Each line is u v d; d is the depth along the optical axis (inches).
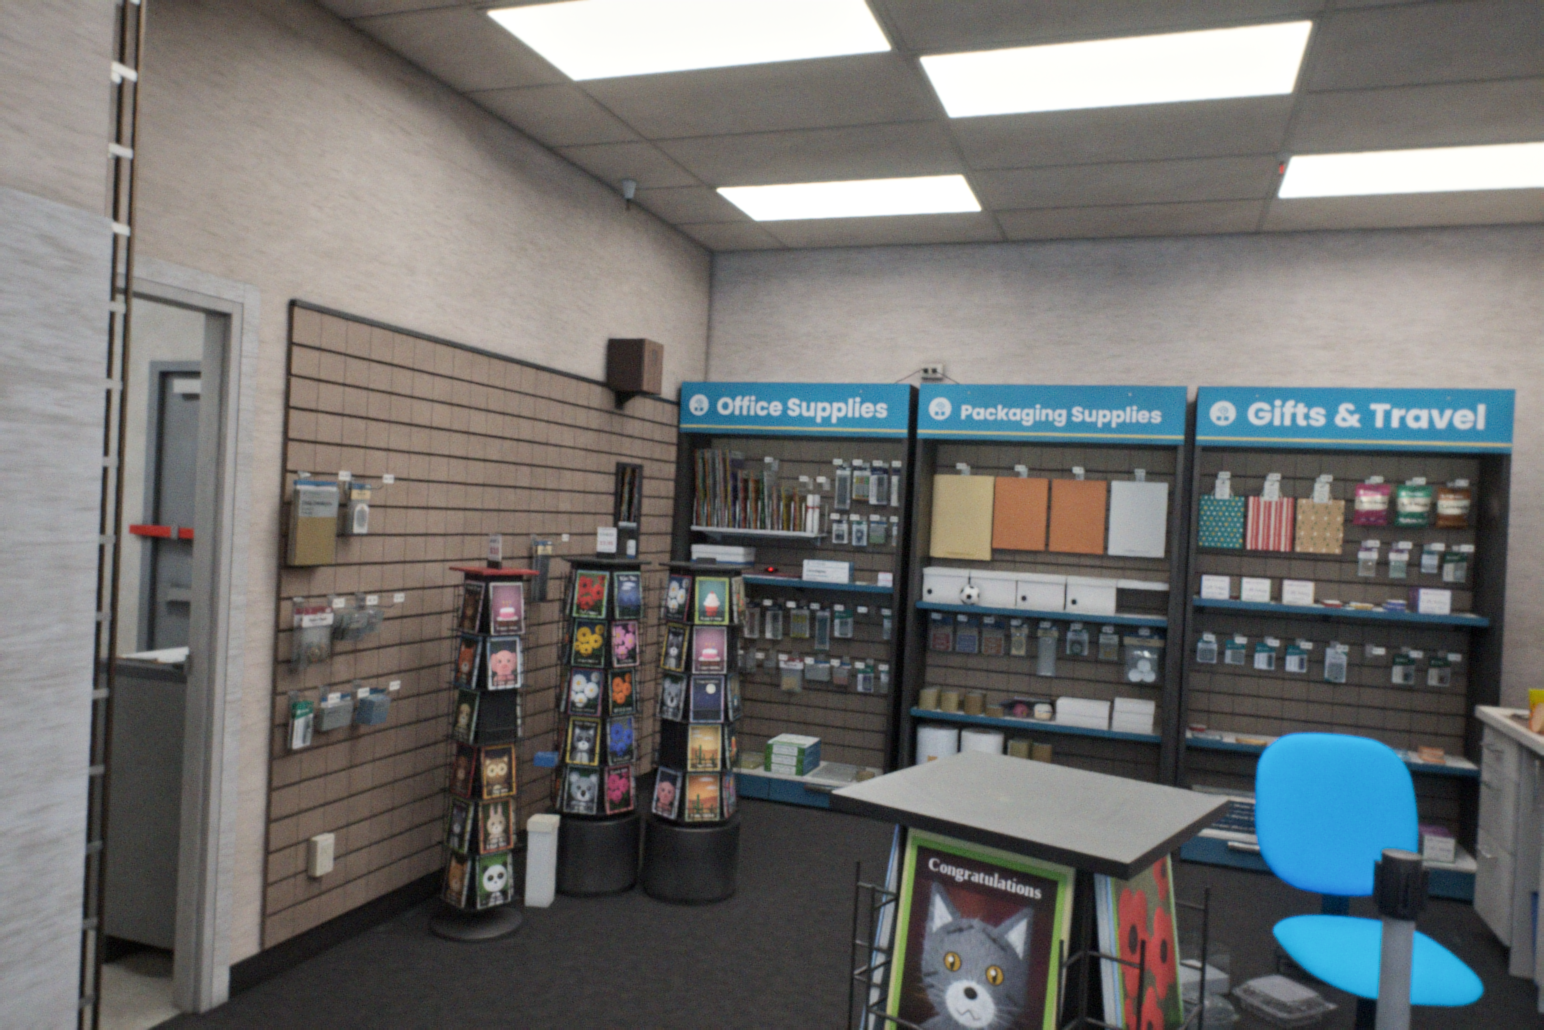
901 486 218.14
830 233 227.99
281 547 131.26
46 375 65.17
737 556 235.58
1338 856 123.99
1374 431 190.09
